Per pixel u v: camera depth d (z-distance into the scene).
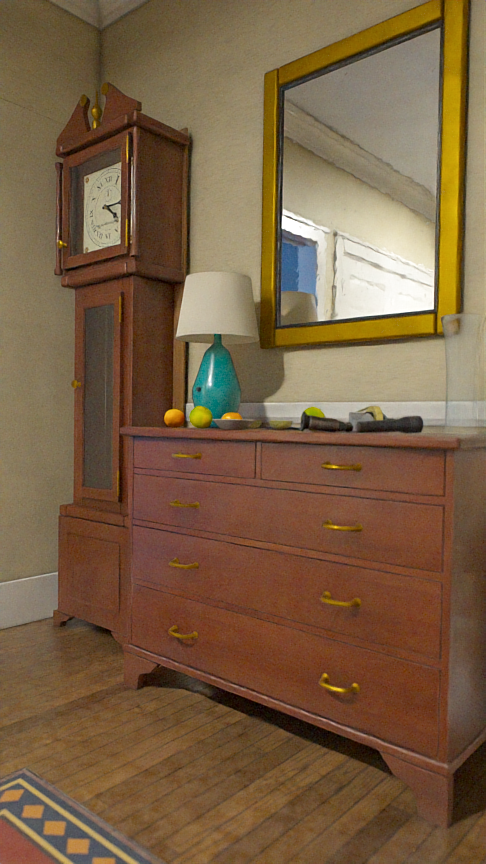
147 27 2.668
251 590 1.725
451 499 1.356
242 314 2.050
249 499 1.726
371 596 1.485
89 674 2.152
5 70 2.540
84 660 2.275
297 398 2.185
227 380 2.091
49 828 1.335
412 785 1.414
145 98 2.682
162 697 1.983
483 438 1.421
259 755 1.650
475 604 1.466
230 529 1.773
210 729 1.784
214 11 2.417
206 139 2.452
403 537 1.430
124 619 2.370
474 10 1.772
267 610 1.689
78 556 2.556
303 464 1.607
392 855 1.277
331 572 1.556
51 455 2.751
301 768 1.591
